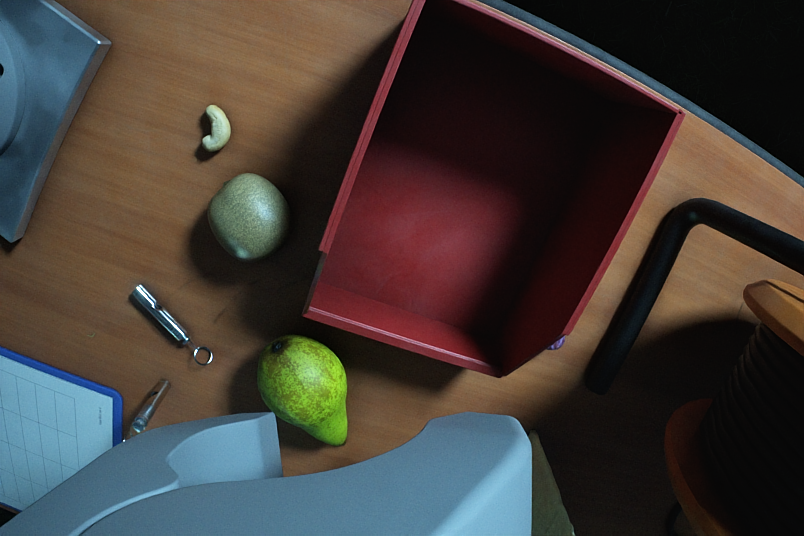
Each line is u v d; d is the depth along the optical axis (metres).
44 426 0.356
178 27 0.247
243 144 0.278
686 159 0.292
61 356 0.332
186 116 0.268
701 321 0.344
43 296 0.311
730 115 0.993
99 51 0.238
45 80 0.237
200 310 0.321
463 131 0.277
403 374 0.348
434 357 0.296
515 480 0.084
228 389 0.349
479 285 0.318
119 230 0.294
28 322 0.319
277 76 0.263
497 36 0.225
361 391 0.353
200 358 0.337
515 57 0.261
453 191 0.292
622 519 0.436
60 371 0.335
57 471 0.379
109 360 0.335
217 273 0.311
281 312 0.324
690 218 0.290
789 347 0.205
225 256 0.306
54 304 0.314
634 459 0.400
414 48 0.257
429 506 0.069
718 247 0.319
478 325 0.330
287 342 0.295
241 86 0.264
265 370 0.289
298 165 0.285
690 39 0.923
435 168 0.286
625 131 0.246
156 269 0.307
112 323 0.322
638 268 0.323
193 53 0.254
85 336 0.326
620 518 0.435
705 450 0.244
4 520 1.468
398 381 0.351
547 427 0.377
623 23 0.909
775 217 0.311
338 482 0.078
